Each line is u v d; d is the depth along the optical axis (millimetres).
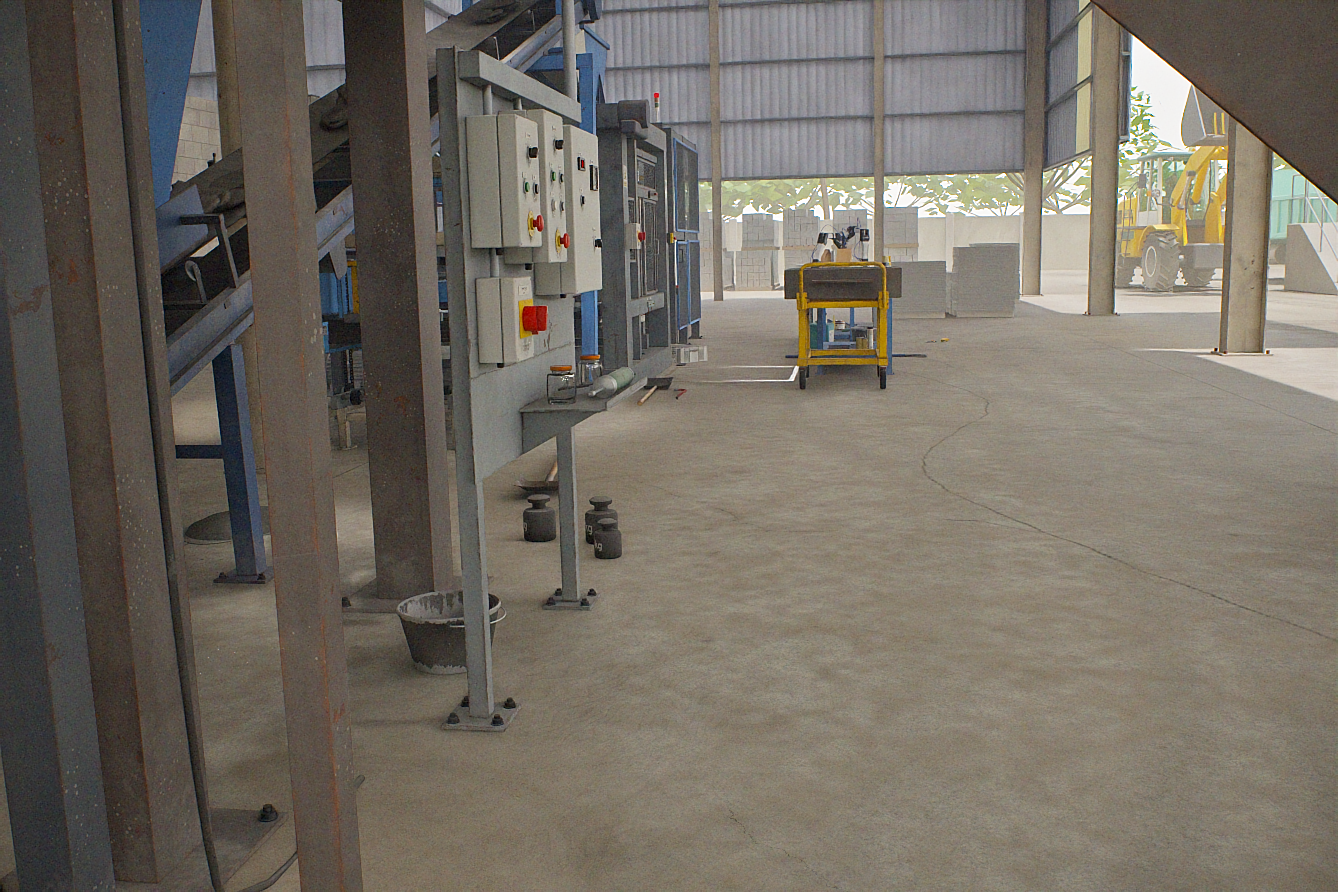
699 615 3808
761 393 9575
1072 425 7541
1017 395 9083
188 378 3977
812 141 26137
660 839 2359
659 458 6698
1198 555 4370
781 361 12223
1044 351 12685
